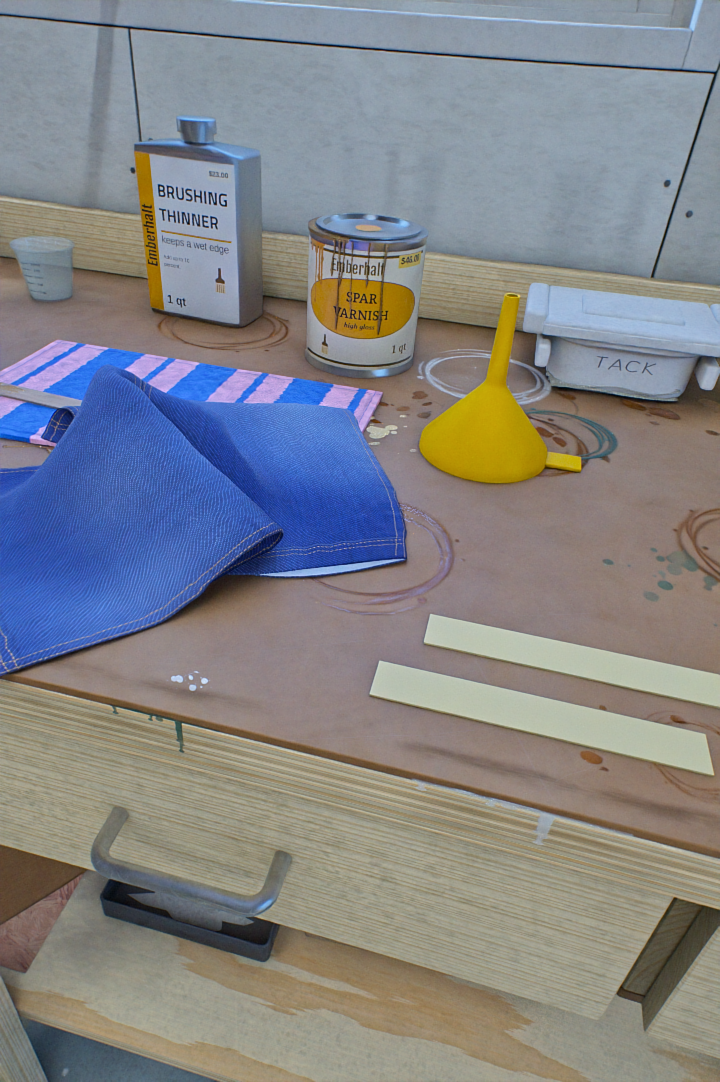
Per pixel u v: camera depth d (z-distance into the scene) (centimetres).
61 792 42.2
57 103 82.2
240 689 34.8
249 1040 81.4
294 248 82.3
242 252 72.3
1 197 88.5
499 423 52.8
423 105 73.4
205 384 63.2
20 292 81.5
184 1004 83.9
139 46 76.9
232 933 90.3
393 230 65.0
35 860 96.3
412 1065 80.4
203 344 72.1
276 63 74.6
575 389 68.4
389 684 35.5
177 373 64.8
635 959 37.4
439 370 70.3
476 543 46.3
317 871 40.2
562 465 55.0
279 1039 81.6
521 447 53.2
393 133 75.4
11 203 87.8
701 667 38.1
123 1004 83.6
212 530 40.1
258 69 75.3
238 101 77.4
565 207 75.3
